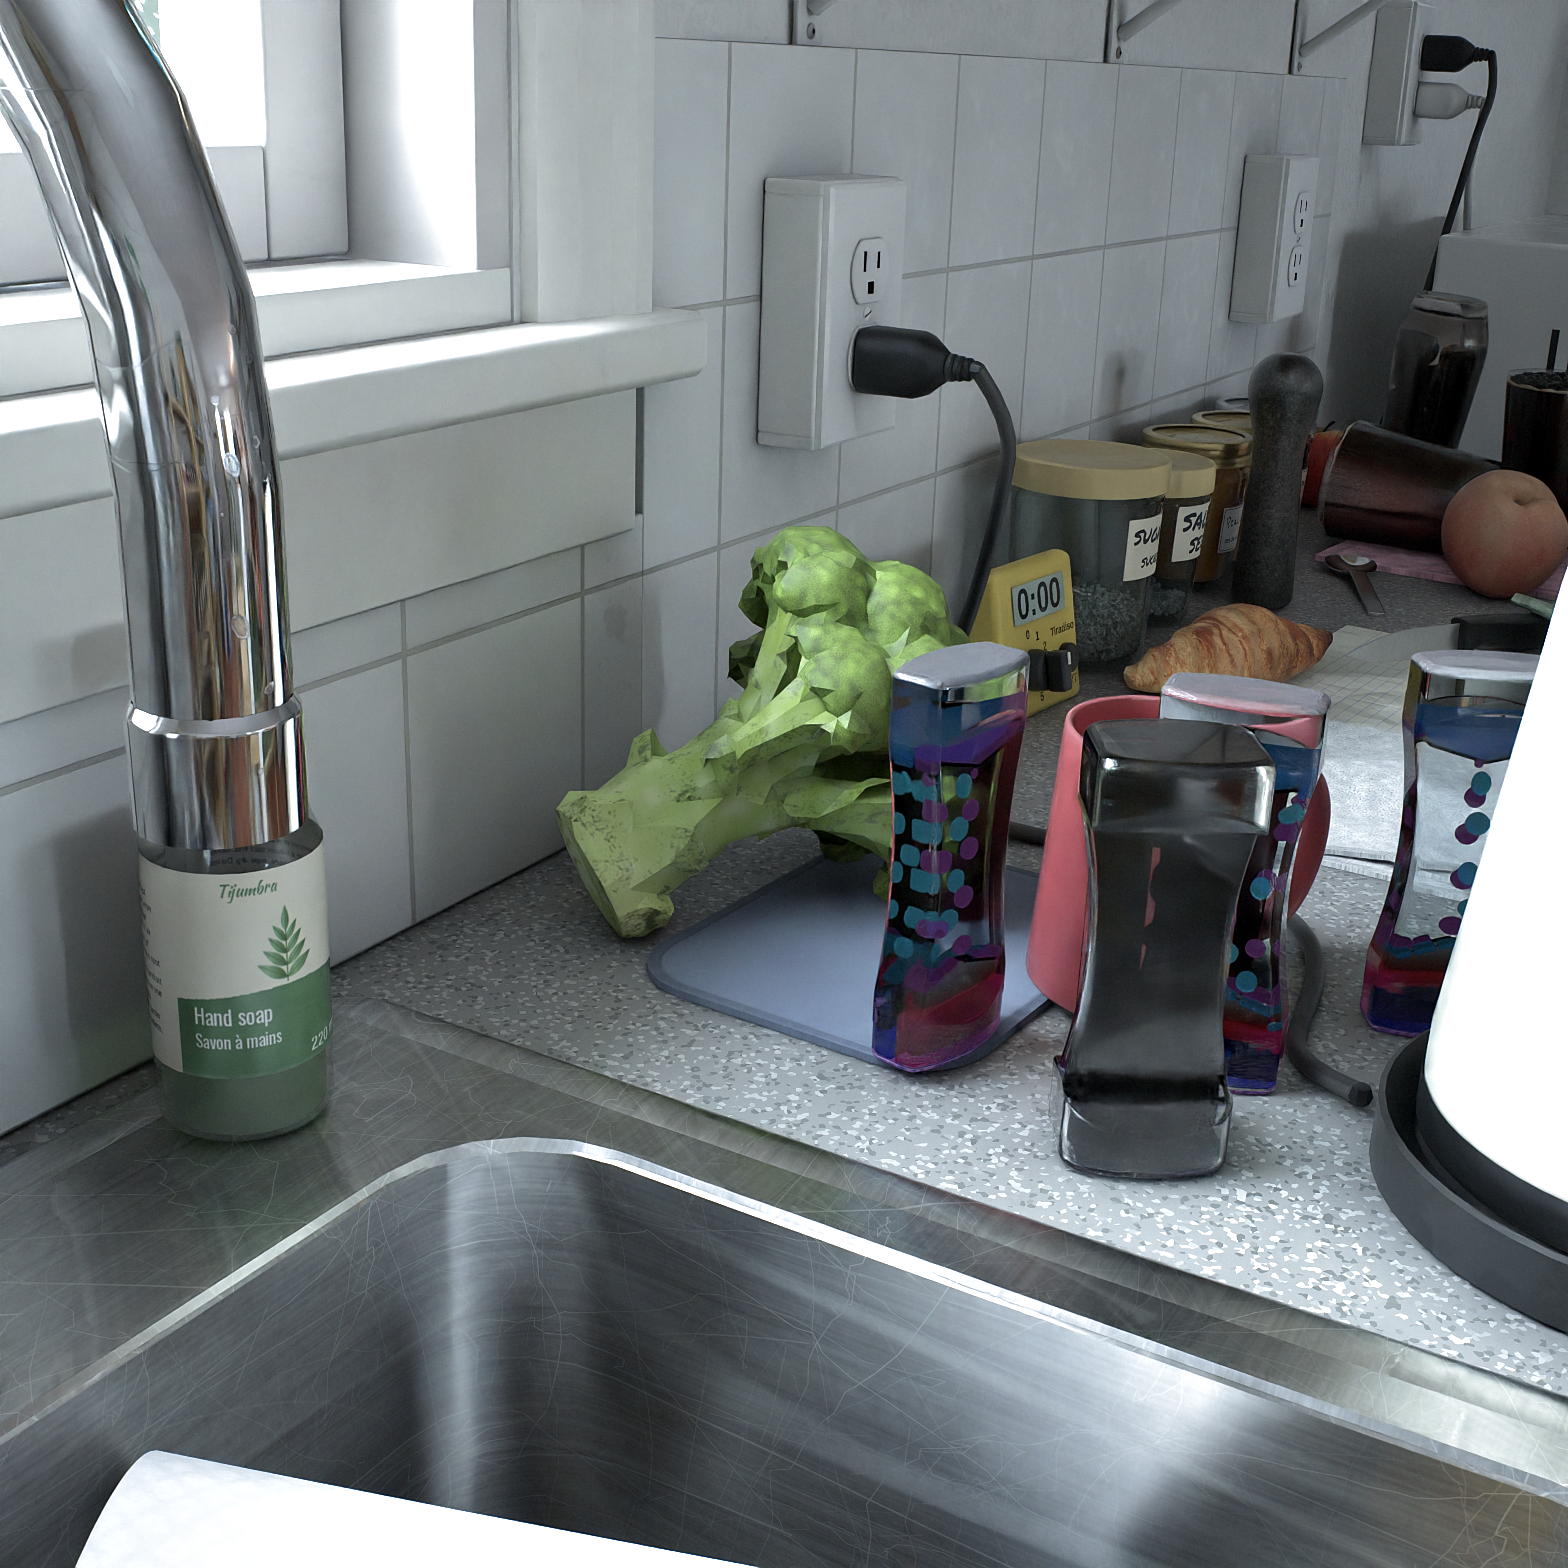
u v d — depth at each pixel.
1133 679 1.046
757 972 0.709
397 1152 0.586
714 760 0.722
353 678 0.683
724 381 0.851
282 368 0.608
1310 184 1.409
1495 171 2.122
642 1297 0.596
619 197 0.746
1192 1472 0.510
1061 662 0.986
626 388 0.750
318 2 0.693
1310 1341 0.511
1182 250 1.306
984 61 1.001
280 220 0.699
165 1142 0.586
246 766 0.274
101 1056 0.617
